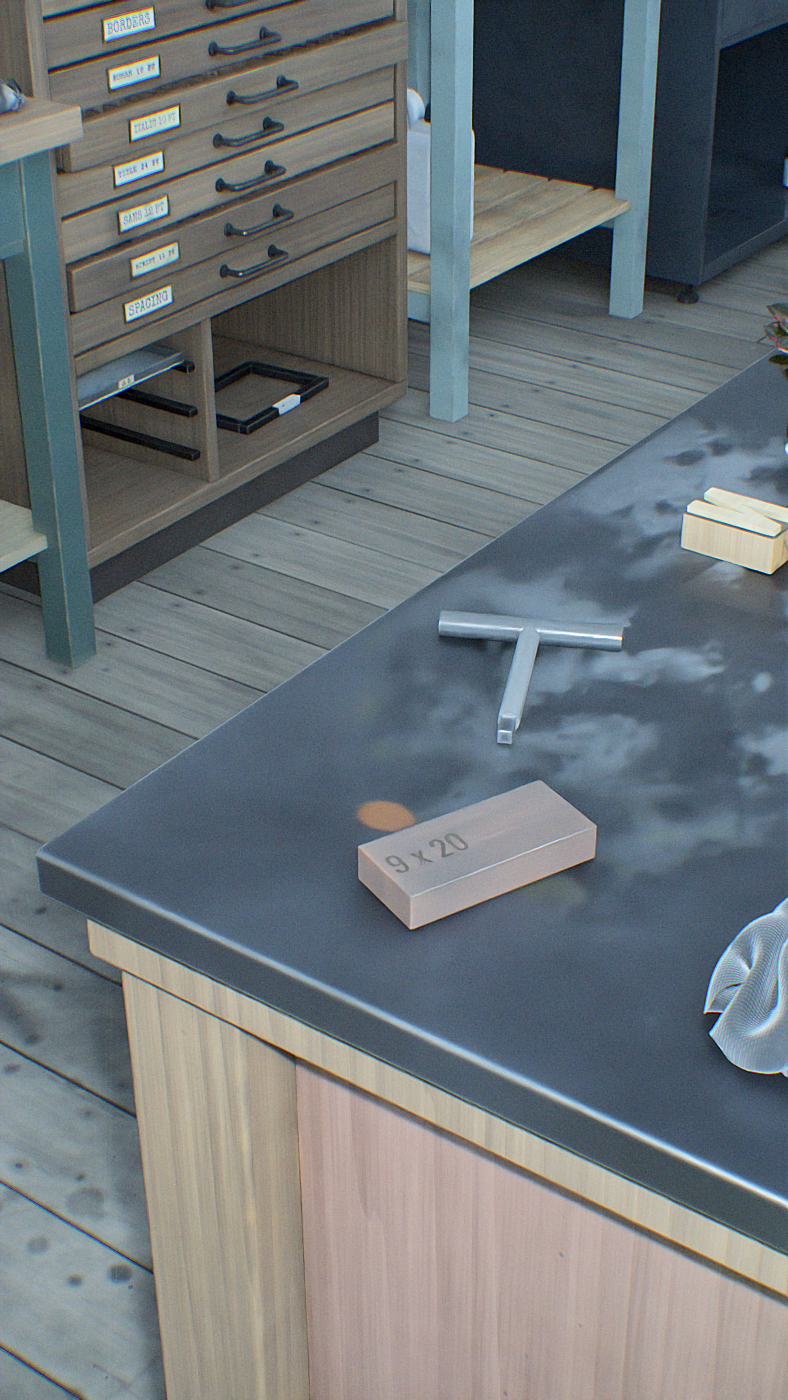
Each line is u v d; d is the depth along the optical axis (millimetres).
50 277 2382
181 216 2651
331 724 831
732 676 863
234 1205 816
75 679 2625
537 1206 749
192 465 2894
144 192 2577
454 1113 688
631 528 991
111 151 2460
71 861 747
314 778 796
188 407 2833
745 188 4266
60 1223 1780
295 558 2928
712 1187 608
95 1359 1645
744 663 873
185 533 2933
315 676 866
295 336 3311
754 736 820
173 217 2639
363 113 2921
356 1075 712
